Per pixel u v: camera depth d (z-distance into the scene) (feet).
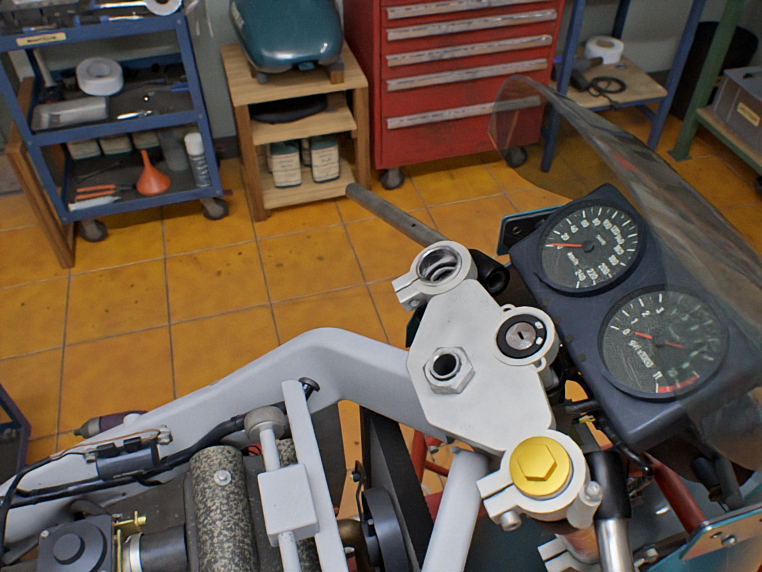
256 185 7.675
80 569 2.005
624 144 9.276
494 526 2.801
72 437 5.912
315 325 6.868
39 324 6.890
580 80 8.292
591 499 1.270
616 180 8.663
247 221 8.086
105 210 7.326
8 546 2.482
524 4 6.982
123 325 6.877
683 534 2.643
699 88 8.302
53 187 6.931
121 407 6.144
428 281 1.825
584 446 2.042
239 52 7.657
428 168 8.867
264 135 7.327
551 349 1.578
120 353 6.609
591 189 8.523
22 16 6.242
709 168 8.859
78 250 7.723
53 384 6.334
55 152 8.022
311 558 2.092
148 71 7.651
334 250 7.699
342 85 7.078
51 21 6.252
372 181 8.662
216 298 7.152
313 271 7.448
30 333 6.801
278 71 6.595
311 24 6.551
